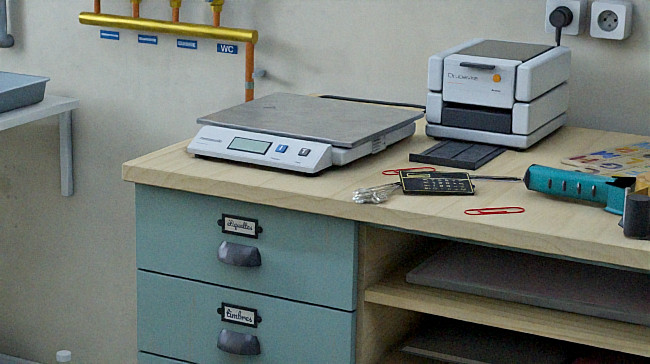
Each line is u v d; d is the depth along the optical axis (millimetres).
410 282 2244
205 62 3043
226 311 2317
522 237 2024
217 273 2309
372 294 2206
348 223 2174
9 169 3364
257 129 2366
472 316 2134
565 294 2163
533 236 2016
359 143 2306
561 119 2600
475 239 2059
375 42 2847
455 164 2336
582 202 2159
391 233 2275
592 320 2105
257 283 2277
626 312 2096
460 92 2470
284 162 2273
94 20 3080
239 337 2308
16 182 3364
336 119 2437
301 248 2224
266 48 2966
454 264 2288
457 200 2155
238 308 2303
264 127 2369
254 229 2255
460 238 2114
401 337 2374
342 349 2231
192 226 2311
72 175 3278
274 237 2242
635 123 2638
